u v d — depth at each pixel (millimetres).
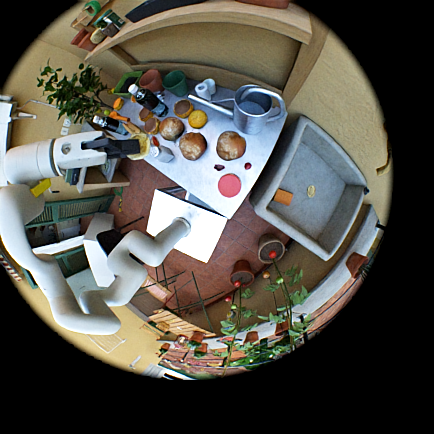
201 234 587
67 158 133
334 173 325
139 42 319
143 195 1603
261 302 571
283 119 316
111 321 111
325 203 347
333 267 222
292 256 706
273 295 536
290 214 431
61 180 1013
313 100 205
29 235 1147
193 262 1326
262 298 607
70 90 432
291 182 435
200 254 587
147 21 93
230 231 1175
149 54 414
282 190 430
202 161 429
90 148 157
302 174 411
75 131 941
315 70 113
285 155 333
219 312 863
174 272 1433
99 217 1588
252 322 418
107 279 1200
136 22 111
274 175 352
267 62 211
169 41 289
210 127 417
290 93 225
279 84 263
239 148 333
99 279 1139
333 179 328
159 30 230
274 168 383
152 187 1542
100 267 1137
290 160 320
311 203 385
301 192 412
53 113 608
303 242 282
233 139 333
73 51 349
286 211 440
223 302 1011
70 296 96
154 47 347
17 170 67
